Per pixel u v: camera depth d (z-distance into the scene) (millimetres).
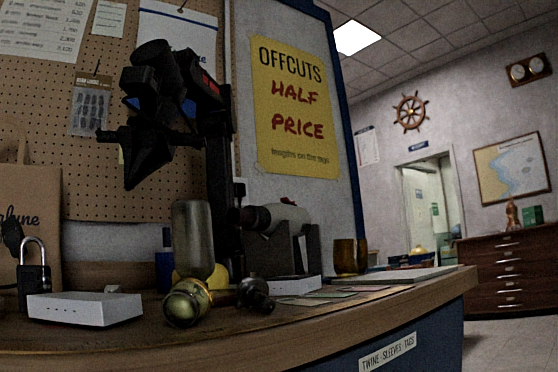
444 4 3047
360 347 354
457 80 4040
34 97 715
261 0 1329
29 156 691
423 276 500
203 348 235
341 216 1340
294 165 1237
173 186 926
